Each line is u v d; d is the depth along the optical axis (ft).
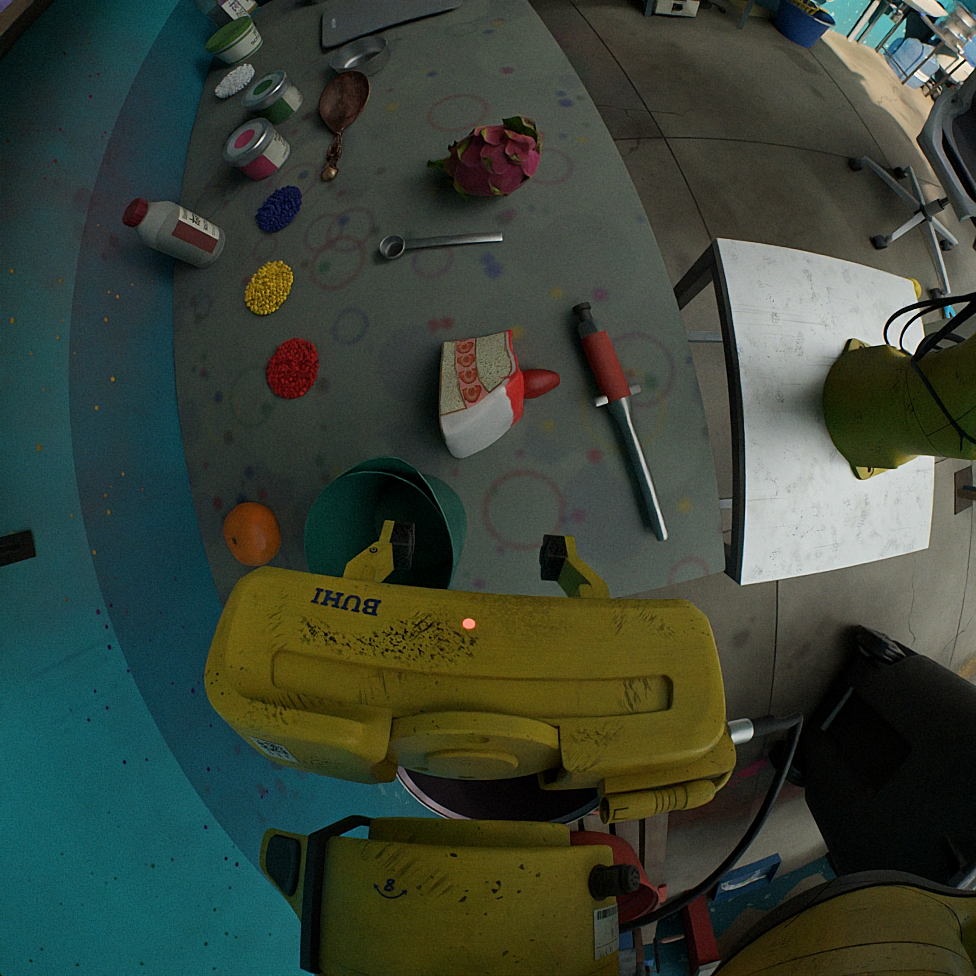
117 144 0.829
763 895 3.683
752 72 2.805
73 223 0.749
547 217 1.164
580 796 1.606
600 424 1.216
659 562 1.233
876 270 1.188
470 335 1.237
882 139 2.527
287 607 0.473
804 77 2.617
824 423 1.332
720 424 3.534
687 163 3.238
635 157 3.315
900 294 1.174
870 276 1.201
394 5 1.028
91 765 0.609
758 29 2.543
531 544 1.278
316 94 1.194
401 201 1.214
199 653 1.283
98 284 0.949
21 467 0.656
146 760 0.829
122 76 0.646
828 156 2.856
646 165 3.312
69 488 0.848
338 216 1.246
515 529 1.280
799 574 1.406
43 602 0.665
